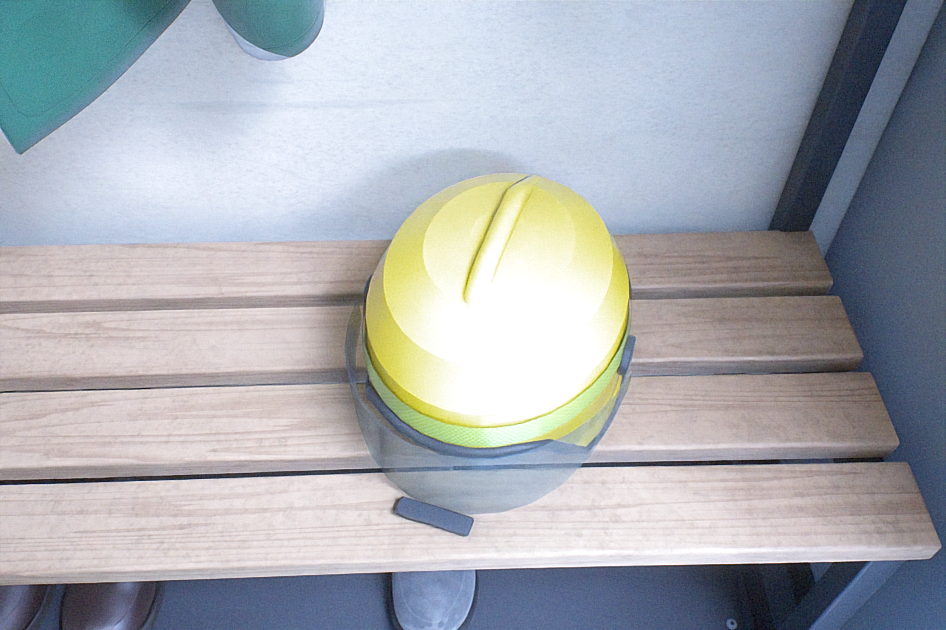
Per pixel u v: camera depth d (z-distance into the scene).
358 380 0.738
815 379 0.713
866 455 0.685
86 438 0.677
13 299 0.776
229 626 0.943
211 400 0.701
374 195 0.816
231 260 0.807
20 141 0.507
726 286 0.787
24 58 0.485
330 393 0.704
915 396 0.724
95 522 0.629
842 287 0.859
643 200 0.831
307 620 0.946
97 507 0.637
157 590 0.953
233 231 0.850
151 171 0.786
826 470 0.656
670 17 0.675
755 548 0.614
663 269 0.798
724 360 0.729
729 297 0.800
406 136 0.760
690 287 0.787
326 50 0.689
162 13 0.574
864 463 0.661
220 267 0.801
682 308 0.765
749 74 0.719
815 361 0.733
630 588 0.969
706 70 0.715
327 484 0.648
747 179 0.814
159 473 0.677
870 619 0.817
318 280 0.790
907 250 0.731
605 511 0.633
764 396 0.701
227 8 0.513
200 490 0.646
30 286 0.786
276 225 0.845
